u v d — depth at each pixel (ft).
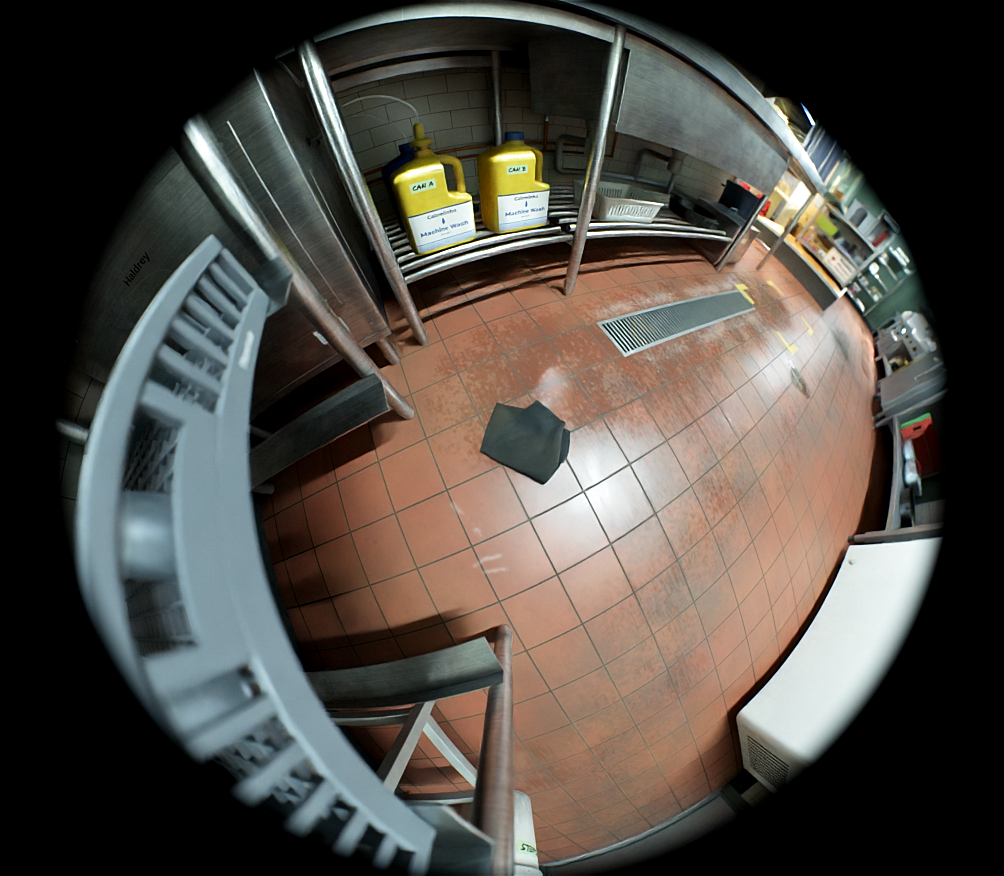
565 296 2.500
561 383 2.122
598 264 2.744
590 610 1.523
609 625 1.470
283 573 1.605
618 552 1.657
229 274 0.348
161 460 0.324
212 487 0.241
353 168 0.658
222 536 0.228
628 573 1.598
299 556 1.669
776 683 0.747
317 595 1.559
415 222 1.365
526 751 1.057
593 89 0.574
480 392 2.114
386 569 1.660
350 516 1.796
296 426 1.320
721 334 2.360
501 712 0.608
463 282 2.629
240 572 0.232
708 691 1.086
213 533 0.211
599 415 2.016
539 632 1.487
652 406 2.033
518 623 1.517
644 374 2.144
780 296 2.917
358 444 1.998
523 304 2.459
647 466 1.860
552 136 1.742
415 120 1.164
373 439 2.008
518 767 0.974
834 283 2.687
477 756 1.038
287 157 0.361
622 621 1.471
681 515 1.712
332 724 0.186
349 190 0.773
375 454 1.964
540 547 1.701
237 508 0.284
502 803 0.191
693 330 2.355
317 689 0.787
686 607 1.448
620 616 1.487
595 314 2.402
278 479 1.907
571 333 2.310
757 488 1.720
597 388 2.100
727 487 1.753
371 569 1.657
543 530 1.740
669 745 0.892
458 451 1.952
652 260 2.856
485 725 0.545
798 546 1.441
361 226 2.119
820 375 2.205
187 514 0.173
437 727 0.903
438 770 0.942
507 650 1.145
